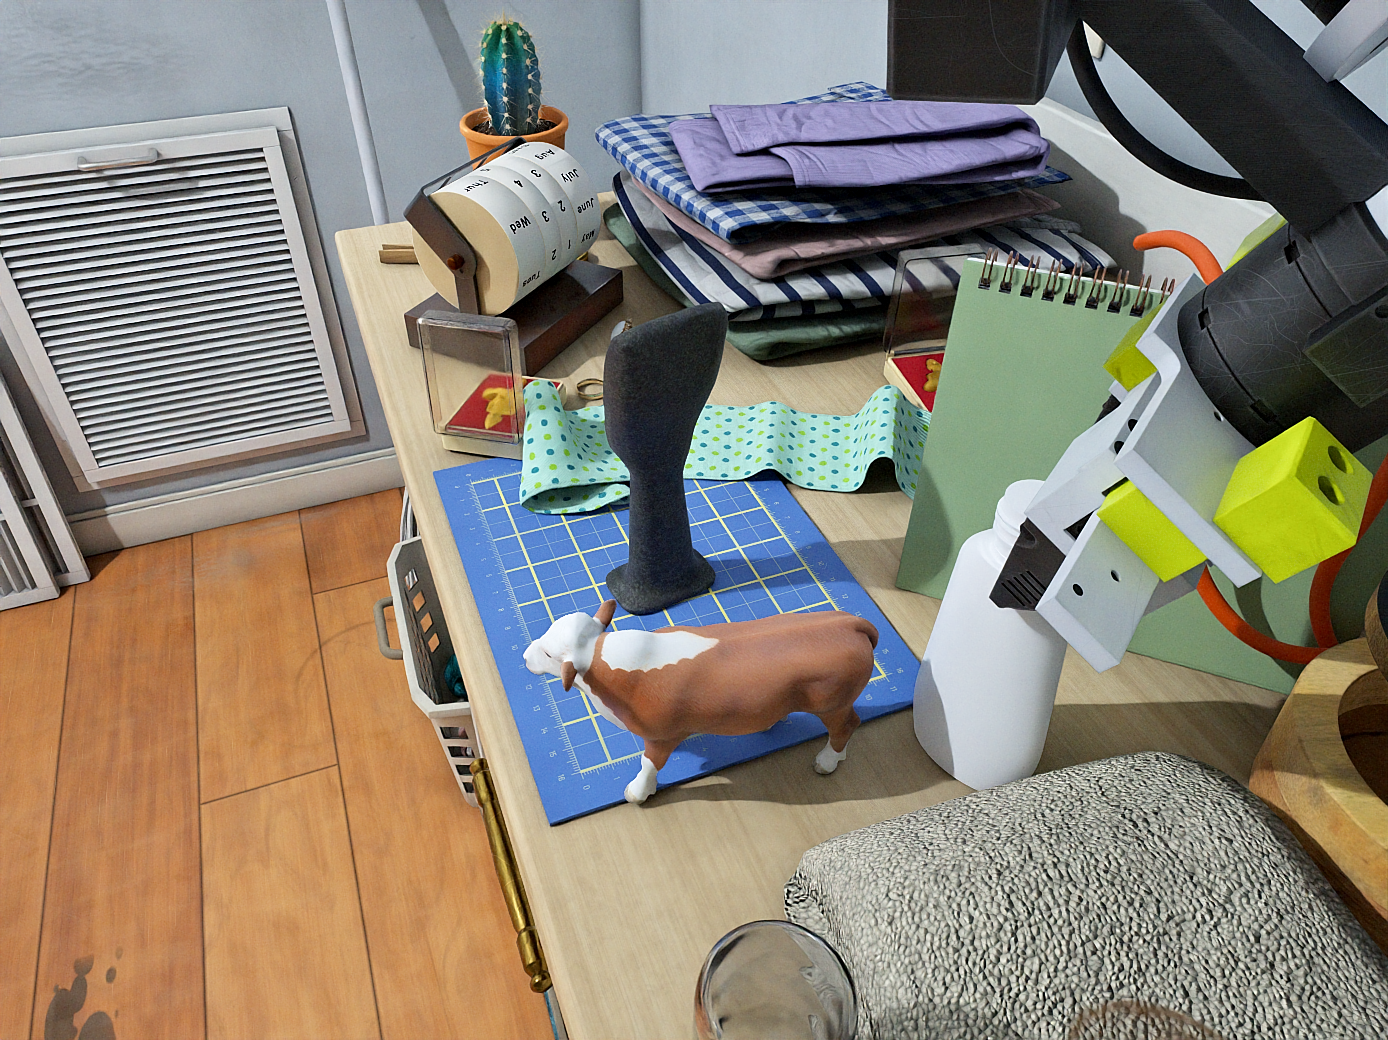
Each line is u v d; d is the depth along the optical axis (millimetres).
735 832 388
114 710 1575
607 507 536
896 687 441
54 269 1543
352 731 1546
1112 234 745
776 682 363
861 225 679
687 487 550
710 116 770
